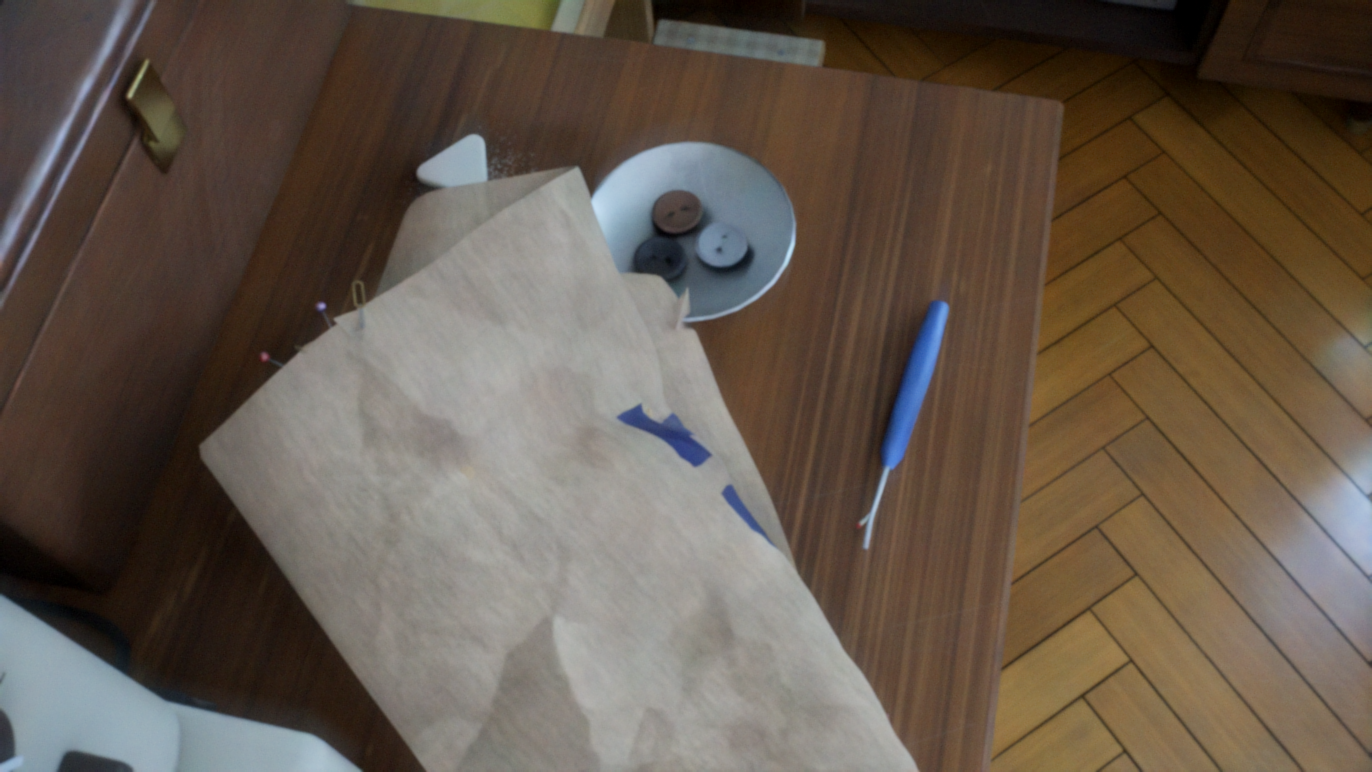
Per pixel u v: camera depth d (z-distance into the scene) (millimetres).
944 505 502
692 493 472
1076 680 1210
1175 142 1485
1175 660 1214
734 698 452
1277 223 1429
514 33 621
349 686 479
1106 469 1305
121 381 482
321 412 454
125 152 464
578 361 482
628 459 471
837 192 570
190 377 531
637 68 608
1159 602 1241
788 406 524
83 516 471
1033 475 1306
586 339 485
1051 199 566
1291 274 1399
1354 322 1369
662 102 598
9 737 279
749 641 456
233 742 393
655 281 534
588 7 1016
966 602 484
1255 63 1339
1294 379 1342
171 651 488
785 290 549
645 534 466
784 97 596
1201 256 1414
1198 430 1320
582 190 498
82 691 331
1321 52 1313
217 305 544
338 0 612
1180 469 1302
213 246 534
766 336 539
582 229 492
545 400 477
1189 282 1400
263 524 460
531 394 473
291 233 573
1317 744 1173
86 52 440
